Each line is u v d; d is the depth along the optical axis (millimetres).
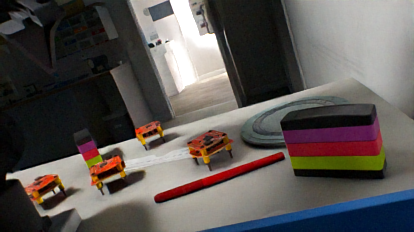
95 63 3690
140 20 11845
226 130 454
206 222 263
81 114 3643
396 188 225
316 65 1186
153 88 4079
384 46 470
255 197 273
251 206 263
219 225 254
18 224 270
